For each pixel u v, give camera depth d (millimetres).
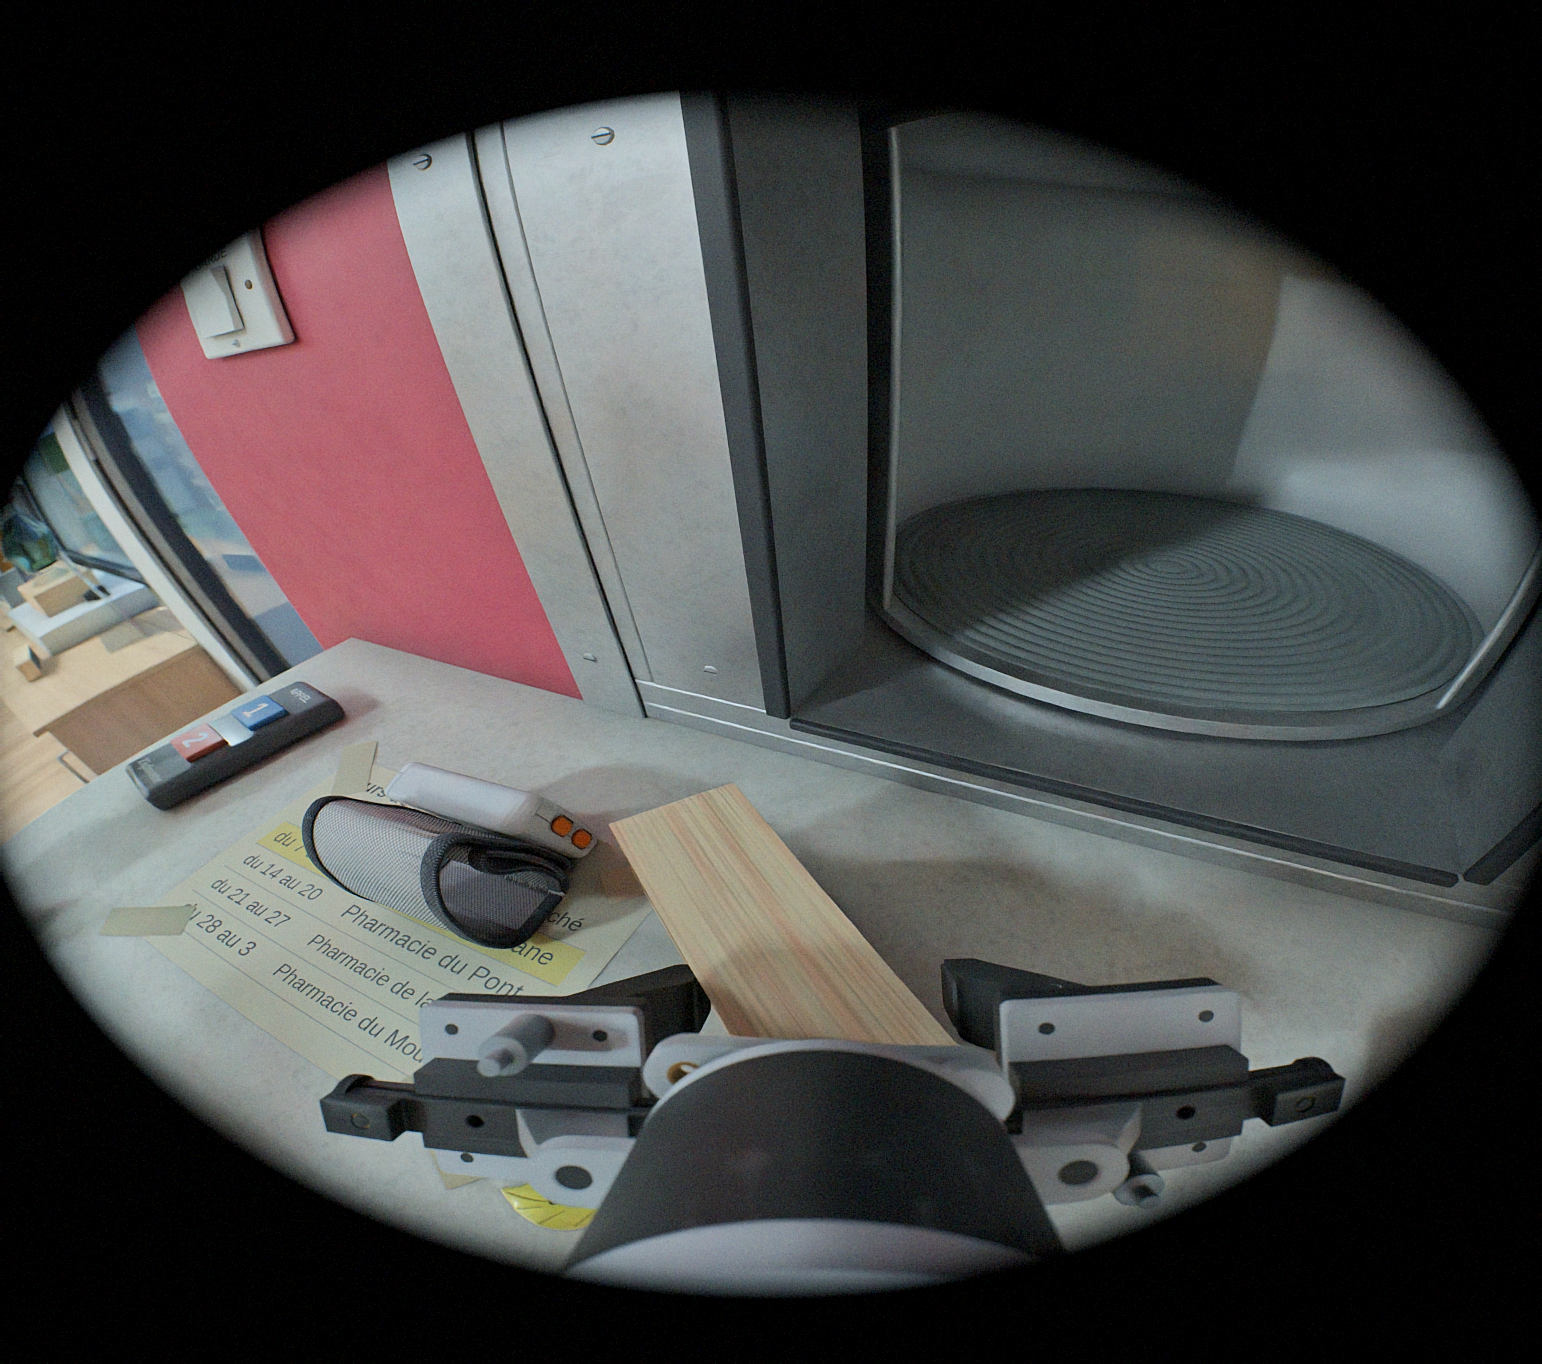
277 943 257
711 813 225
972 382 452
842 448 264
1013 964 235
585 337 212
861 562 326
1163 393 468
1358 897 239
